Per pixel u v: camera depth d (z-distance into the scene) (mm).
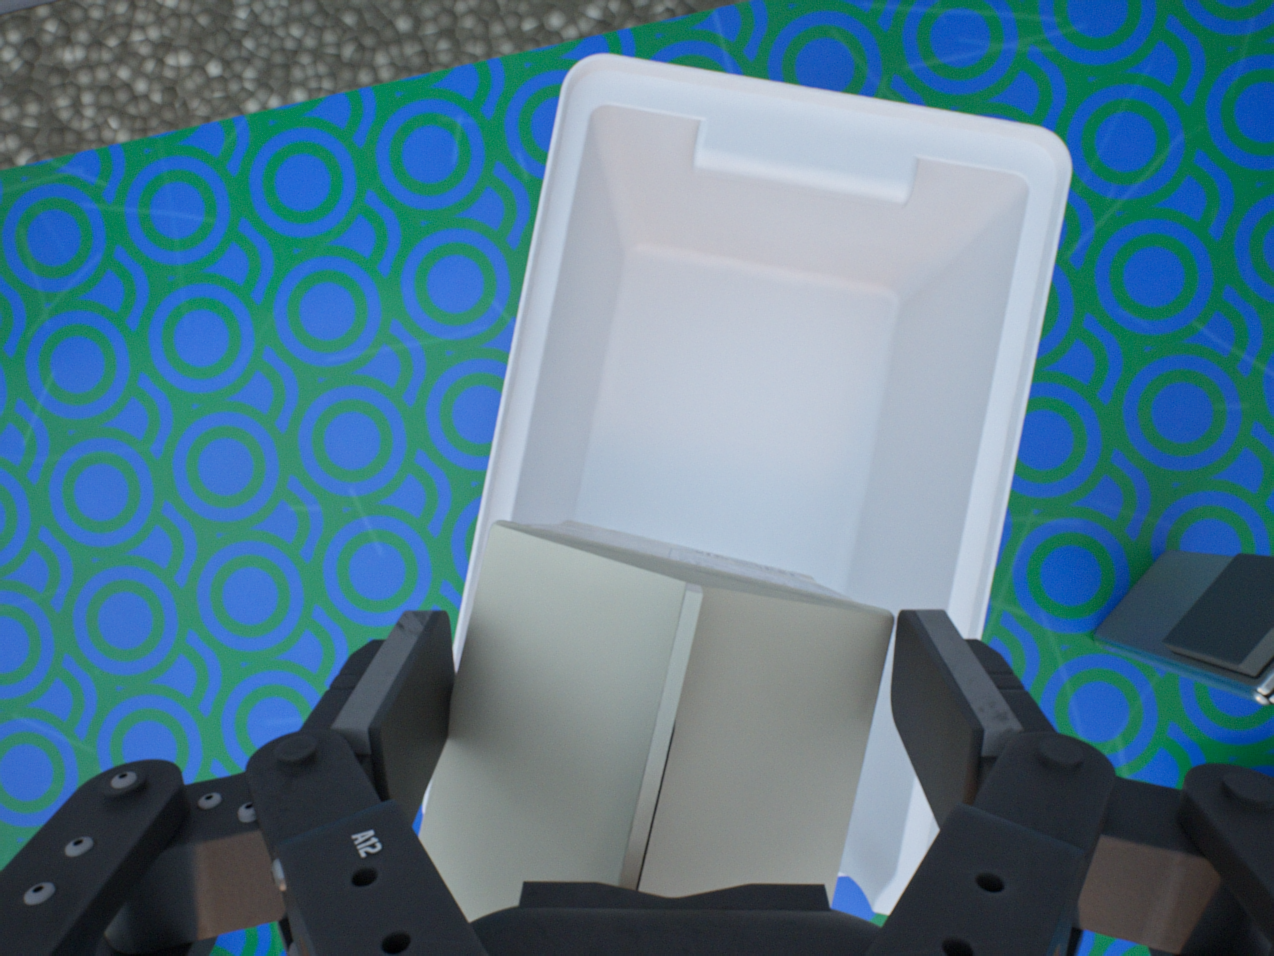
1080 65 531
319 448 554
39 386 564
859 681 141
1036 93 532
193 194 559
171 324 559
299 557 554
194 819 103
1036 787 97
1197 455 526
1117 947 526
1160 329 527
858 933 80
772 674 126
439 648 142
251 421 556
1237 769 100
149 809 97
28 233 565
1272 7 525
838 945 79
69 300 563
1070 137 531
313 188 555
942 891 77
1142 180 528
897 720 146
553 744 128
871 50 537
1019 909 75
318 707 125
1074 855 81
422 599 550
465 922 75
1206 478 525
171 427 559
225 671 556
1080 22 531
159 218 560
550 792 126
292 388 555
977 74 534
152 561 559
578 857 120
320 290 554
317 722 121
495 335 548
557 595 133
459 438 549
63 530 562
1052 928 73
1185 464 526
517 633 138
